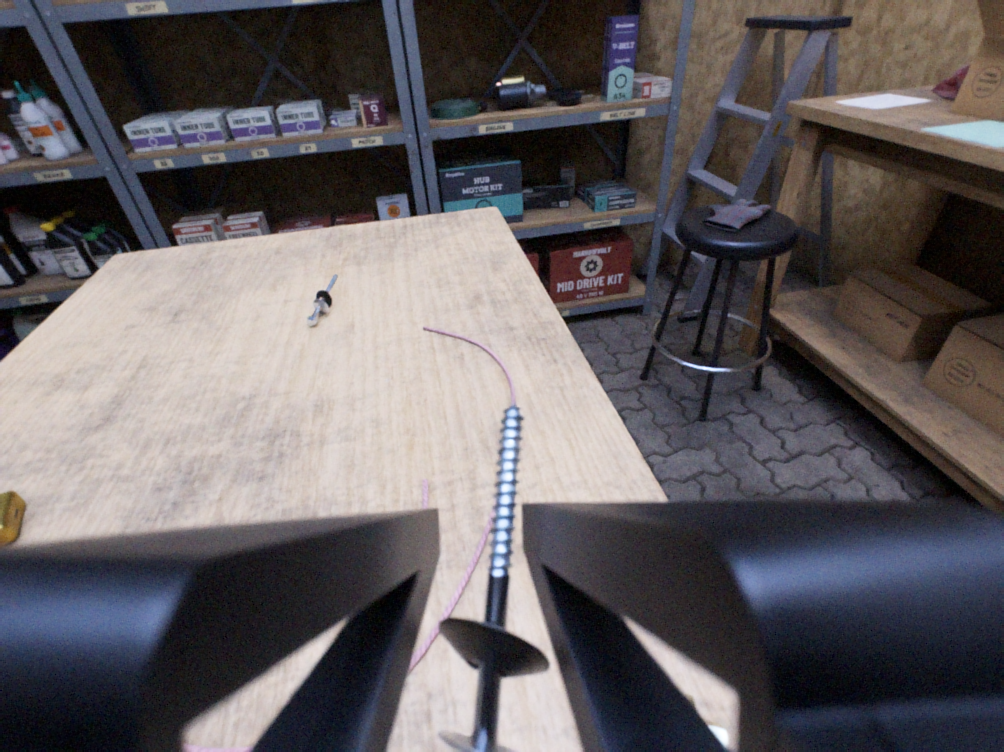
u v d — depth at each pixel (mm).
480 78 1960
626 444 357
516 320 503
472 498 327
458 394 414
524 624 259
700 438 1622
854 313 1661
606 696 61
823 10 2052
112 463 374
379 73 1886
